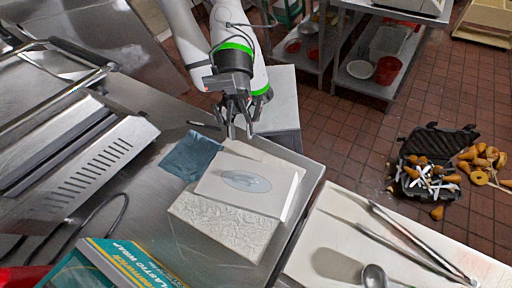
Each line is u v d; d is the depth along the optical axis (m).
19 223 0.414
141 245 0.477
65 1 1.179
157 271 0.417
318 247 0.455
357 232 0.471
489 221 1.328
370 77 1.810
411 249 0.450
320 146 1.666
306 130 1.758
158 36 2.621
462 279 0.416
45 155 0.420
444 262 0.436
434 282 0.417
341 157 1.606
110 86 0.788
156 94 0.760
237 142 0.635
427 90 2.013
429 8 1.041
